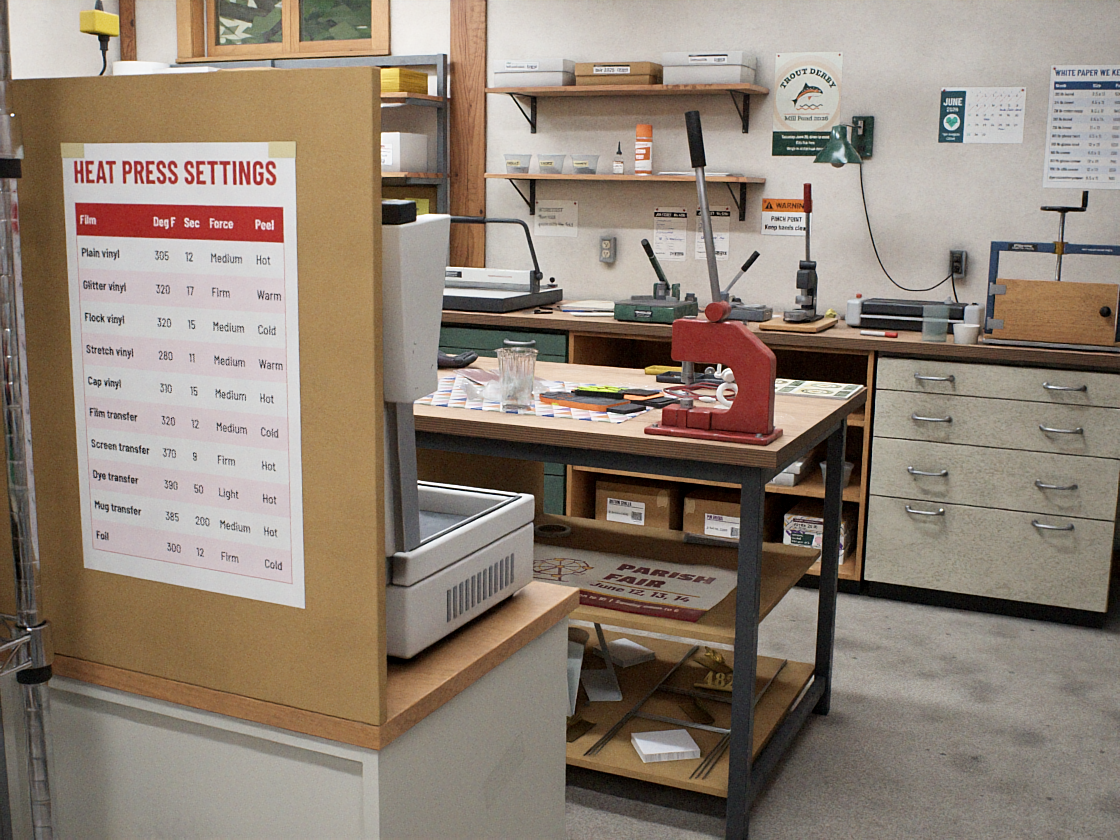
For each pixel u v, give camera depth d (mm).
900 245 4783
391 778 1226
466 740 1366
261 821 1290
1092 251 3894
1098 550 3980
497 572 1487
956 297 4645
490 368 3492
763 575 3074
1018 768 3075
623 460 2651
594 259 5305
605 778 3001
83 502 1296
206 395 1207
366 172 1096
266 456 1189
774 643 3911
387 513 1256
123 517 1276
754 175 4970
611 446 2604
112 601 1303
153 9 6032
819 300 4944
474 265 5523
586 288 5341
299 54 5700
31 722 1252
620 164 4988
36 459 1315
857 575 4317
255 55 5799
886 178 4764
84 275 1247
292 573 1198
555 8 5196
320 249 1128
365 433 1139
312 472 1171
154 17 6037
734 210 5026
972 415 4075
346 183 1106
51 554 1329
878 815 2837
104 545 1294
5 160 1151
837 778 3015
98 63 6016
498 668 1423
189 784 1323
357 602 1173
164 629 1279
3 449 1333
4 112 1148
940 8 4587
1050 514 4036
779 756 2943
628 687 3222
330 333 1138
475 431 2731
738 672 2612
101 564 1300
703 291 5132
